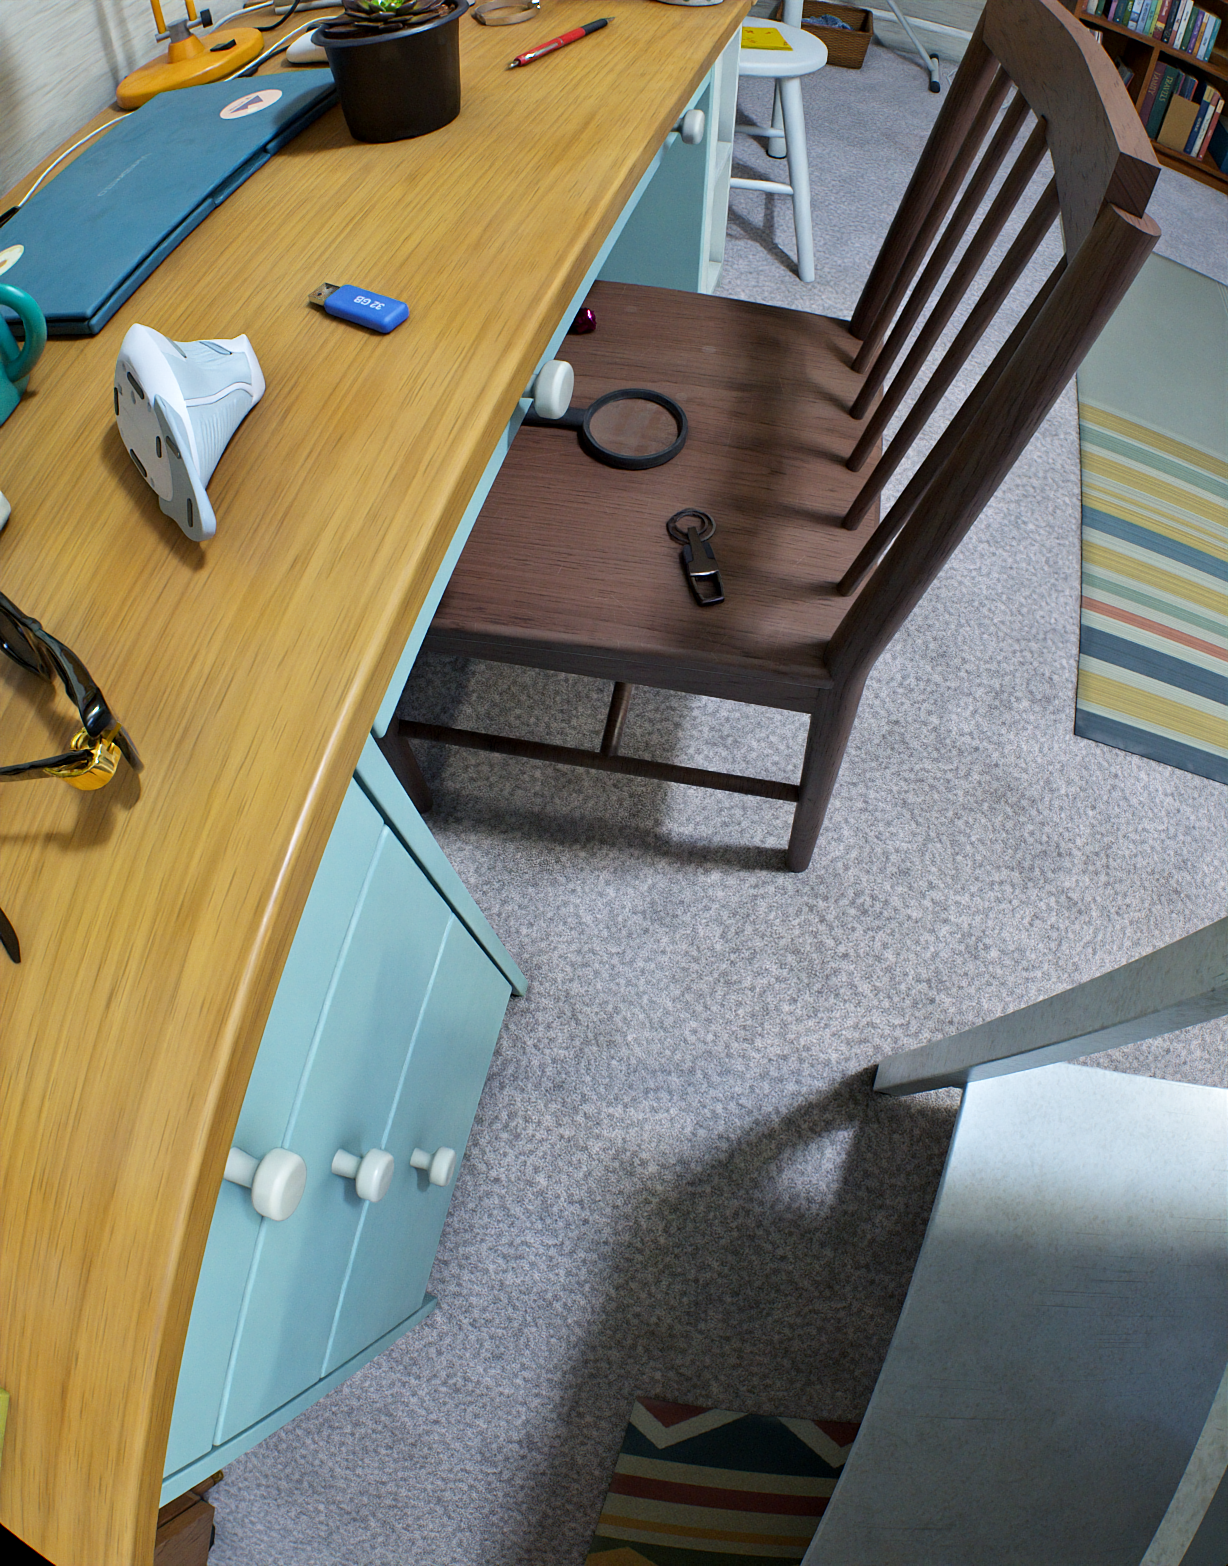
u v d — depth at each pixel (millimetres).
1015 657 1162
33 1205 226
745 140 1713
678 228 893
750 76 1102
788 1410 789
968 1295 649
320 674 306
